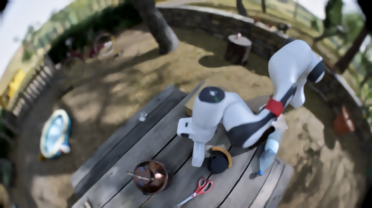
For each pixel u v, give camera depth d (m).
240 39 1.901
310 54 0.200
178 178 0.538
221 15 2.227
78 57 2.121
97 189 0.491
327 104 1.422
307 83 1.715
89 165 0.839
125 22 3.708
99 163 0.856
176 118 0.729
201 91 0.303
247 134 0.257
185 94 1.216
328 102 1.386
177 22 3.322
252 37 2.158
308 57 0.204
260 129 0.255
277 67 0.255
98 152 0.914
